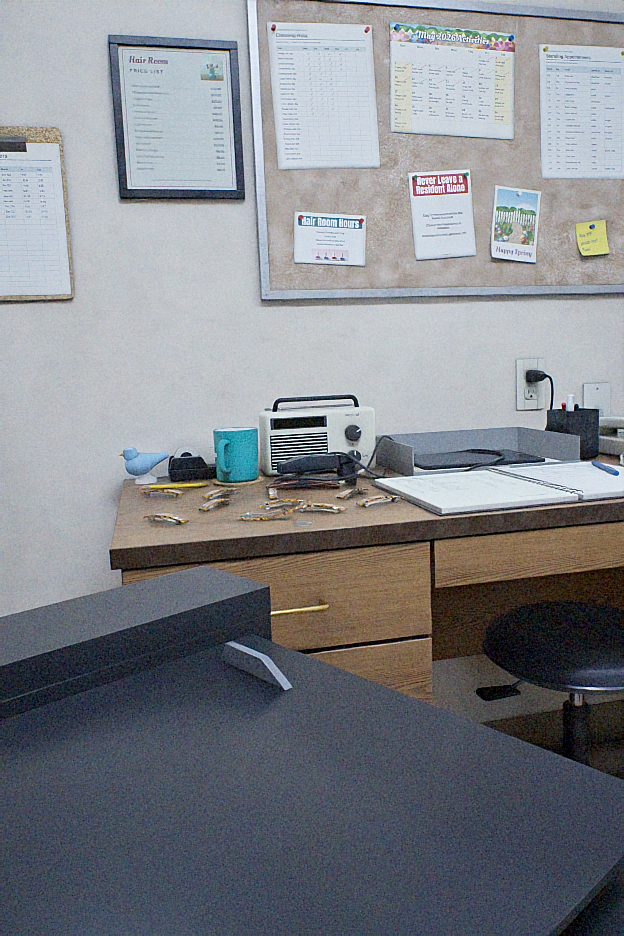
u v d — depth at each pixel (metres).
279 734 0.506
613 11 1.587
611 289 1.650
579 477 1.193
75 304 1.414
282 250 1.480
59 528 1.459
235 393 1.505
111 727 0.526
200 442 1.501
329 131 1.471
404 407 1.591
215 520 1.028
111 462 1.466
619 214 1.639
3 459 1.419
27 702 0.557
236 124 1.426
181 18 1.393
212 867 0.373
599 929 0.369
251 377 1.508
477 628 1.626
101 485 1.467
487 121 1.543
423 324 1.578
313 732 0.507
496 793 0.426
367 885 0.355
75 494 1.458
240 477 1.326
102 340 1.433
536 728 1.764
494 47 1.526
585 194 1.615
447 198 1.544
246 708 0.547
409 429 1.600
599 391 1.687
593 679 1.191
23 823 0.416
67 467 1.448
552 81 1.564
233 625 0.686
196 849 0.387
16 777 0.465
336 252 1.505
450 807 0.415
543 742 1.774
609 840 0.380
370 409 1.436
